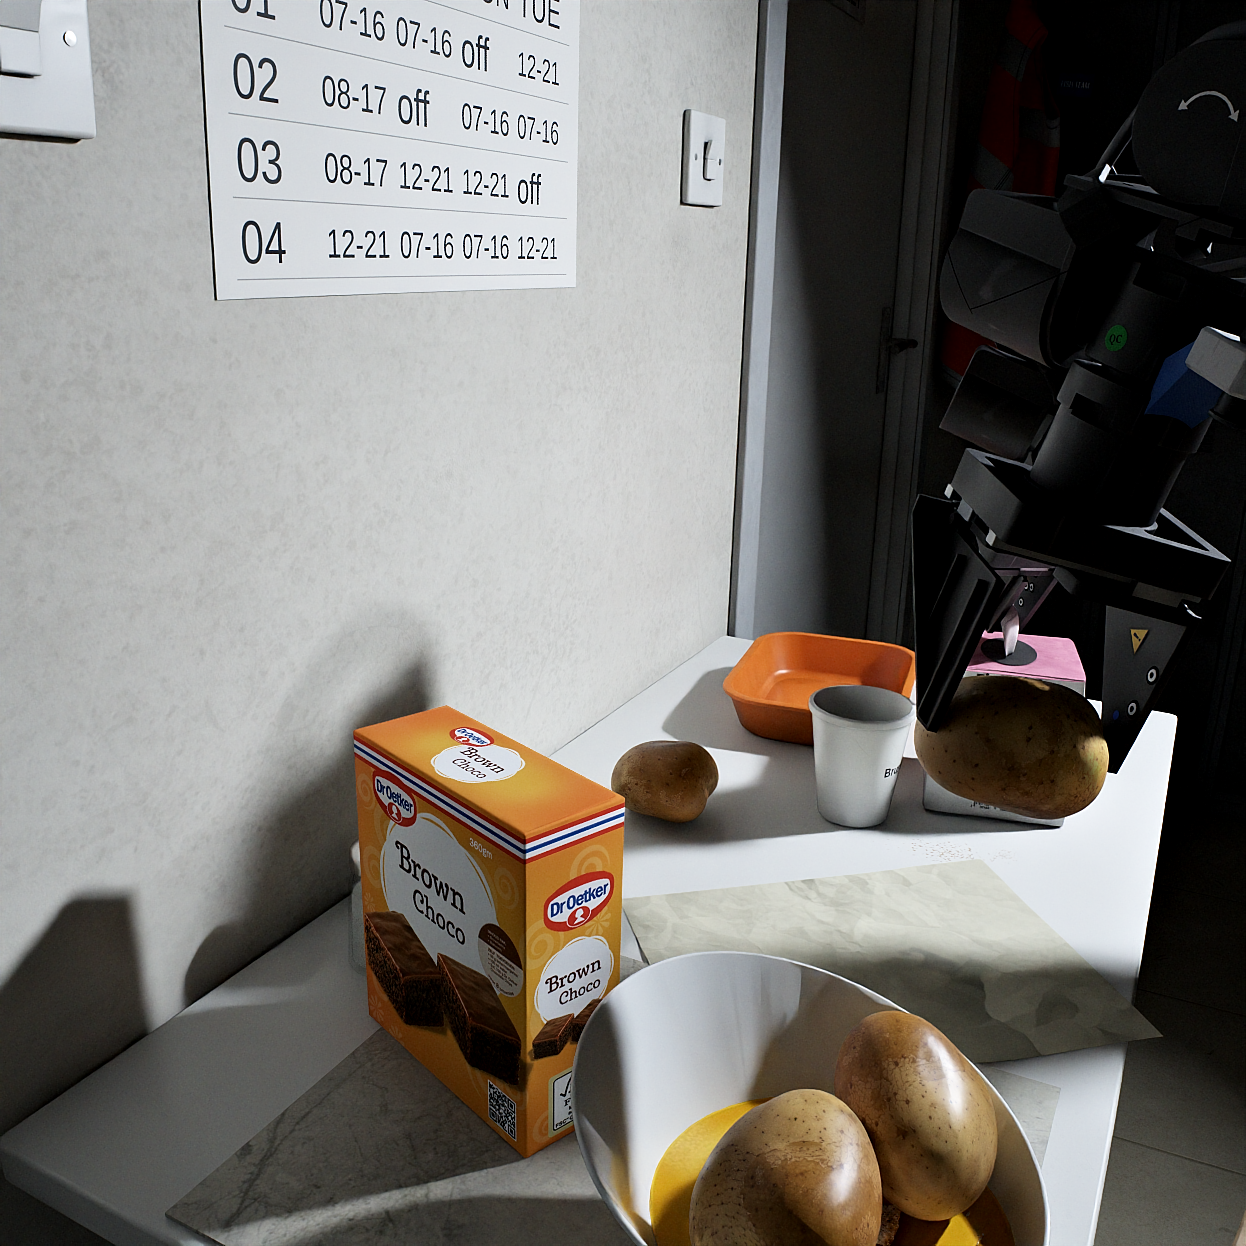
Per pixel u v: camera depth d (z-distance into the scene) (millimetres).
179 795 667
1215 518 2403
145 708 635
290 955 737
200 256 618
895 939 768
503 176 854
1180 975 1986
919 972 732
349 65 692
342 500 755
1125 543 469
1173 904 2213
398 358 783
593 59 941
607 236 1009
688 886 832
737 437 1357
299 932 762
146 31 563
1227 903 2217
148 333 596
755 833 911
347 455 752
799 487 1777
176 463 627
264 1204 537
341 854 813
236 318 649
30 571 557
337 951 743
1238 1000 1917
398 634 832
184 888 682
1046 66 2329
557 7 880
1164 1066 1754
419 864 594
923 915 798
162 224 593
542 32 868
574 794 554
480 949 563
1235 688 2470
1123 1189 1512
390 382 779
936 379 2242
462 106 796
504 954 547
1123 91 2277
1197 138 429
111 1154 566
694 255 1174
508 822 526
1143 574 476
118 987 647
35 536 556
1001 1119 507
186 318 617
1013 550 477
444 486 854
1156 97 438
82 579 585
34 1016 597
